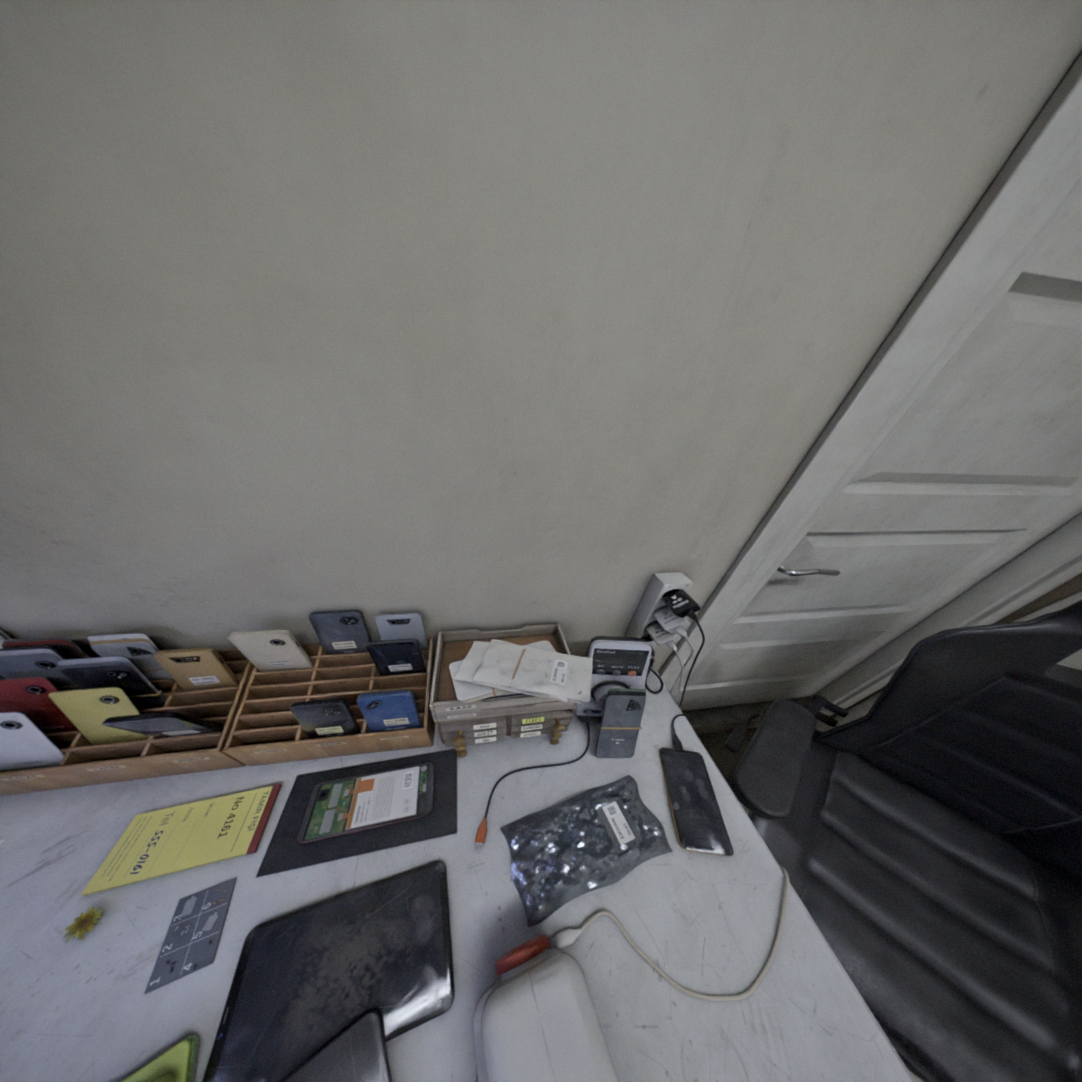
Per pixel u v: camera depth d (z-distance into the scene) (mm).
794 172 247
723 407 367
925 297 309
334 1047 280
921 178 260
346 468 354
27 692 414
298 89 194
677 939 358
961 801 665
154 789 457
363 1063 275
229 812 434
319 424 321
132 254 229
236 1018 294
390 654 491
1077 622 490
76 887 368
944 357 360
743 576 570
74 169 202
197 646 515
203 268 238
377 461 354
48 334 251
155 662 473
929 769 681
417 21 185
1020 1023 440
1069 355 441
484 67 198
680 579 534
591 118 217
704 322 307
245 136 203
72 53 177
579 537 471
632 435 375
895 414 401
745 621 813
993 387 459
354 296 260
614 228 255
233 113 197
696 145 231
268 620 498
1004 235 282
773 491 463
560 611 587
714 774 518
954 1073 410
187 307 251
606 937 356
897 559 720
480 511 417
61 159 199
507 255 256
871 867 585
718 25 199
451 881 389
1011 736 584
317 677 517
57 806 434
